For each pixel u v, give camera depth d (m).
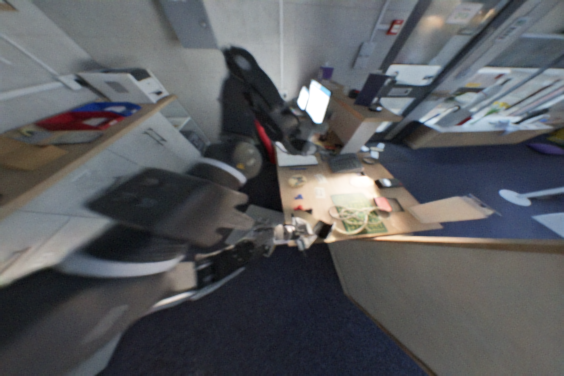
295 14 0.950
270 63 1.203
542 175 1.857
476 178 1.775
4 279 0.435
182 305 0.853
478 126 2.000
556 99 2.013
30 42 0.776
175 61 1.123
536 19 1.108
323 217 0.601
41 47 0.813
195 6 0.838
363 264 0.654
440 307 0.338
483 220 1.340
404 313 0.449
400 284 0.451
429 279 0.355
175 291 0.175
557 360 0.193
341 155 0.812
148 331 0.774
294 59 1.194
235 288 0.919
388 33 1.074
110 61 1.082
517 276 0.218
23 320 0.082
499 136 2.108
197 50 1.073
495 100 1.951
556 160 2.127
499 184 1.708
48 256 0.520
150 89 1.128
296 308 0.858
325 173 0.805
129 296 0.120
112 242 0.118
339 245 0.911
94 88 1.041
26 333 0.078
